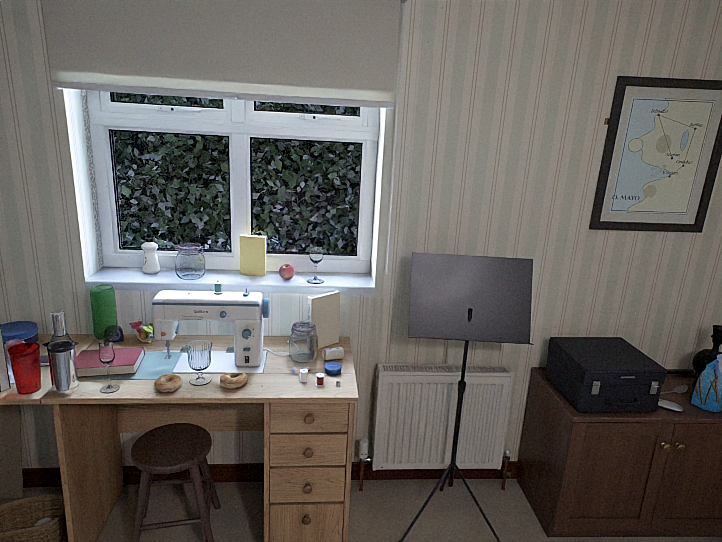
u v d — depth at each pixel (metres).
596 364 2.129
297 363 2.107
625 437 2.162
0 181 2.082
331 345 2.280
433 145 2.179
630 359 2.191
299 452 1.949
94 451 2.132
